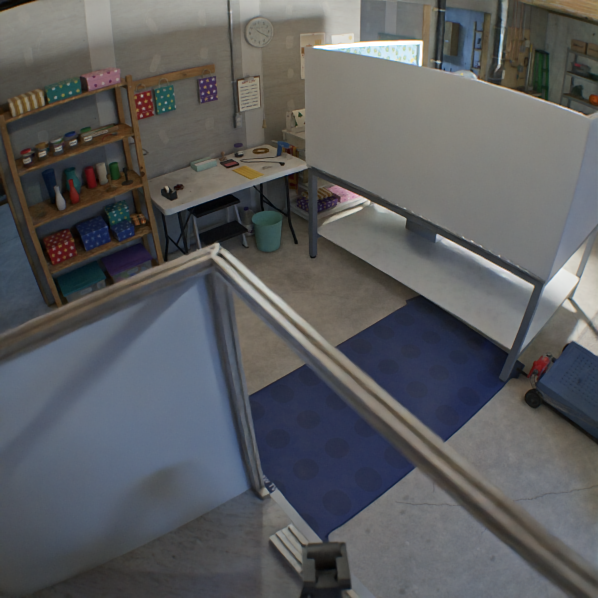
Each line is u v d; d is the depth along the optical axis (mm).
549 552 328
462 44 7332
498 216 2157
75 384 709
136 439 871
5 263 3750
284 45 3404
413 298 3277
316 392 2578
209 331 853
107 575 998
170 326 786
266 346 2907
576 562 313
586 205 2061
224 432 1048
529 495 1961
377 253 3329
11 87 2236
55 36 2250
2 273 3614
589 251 2923
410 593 1617
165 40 2776
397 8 4544
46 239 2839
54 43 2274
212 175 3292
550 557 324
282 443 2297
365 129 2620
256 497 1252
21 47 2133
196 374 889
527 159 1882
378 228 3621
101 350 713
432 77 2083
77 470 803
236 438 1092
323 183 3827
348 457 2220
